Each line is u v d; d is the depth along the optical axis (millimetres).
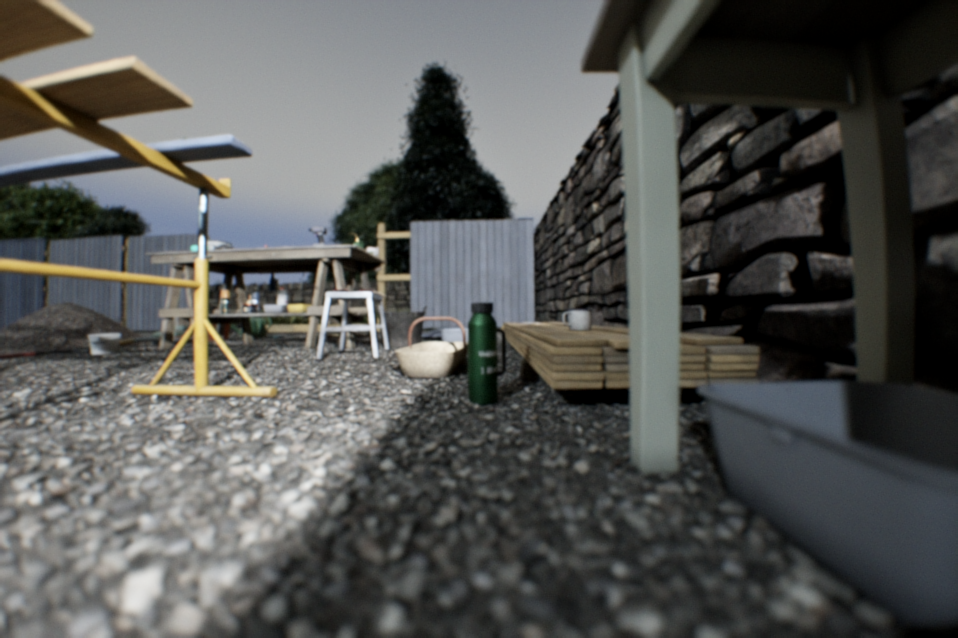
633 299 463
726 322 986
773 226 781
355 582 261
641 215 434
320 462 471
